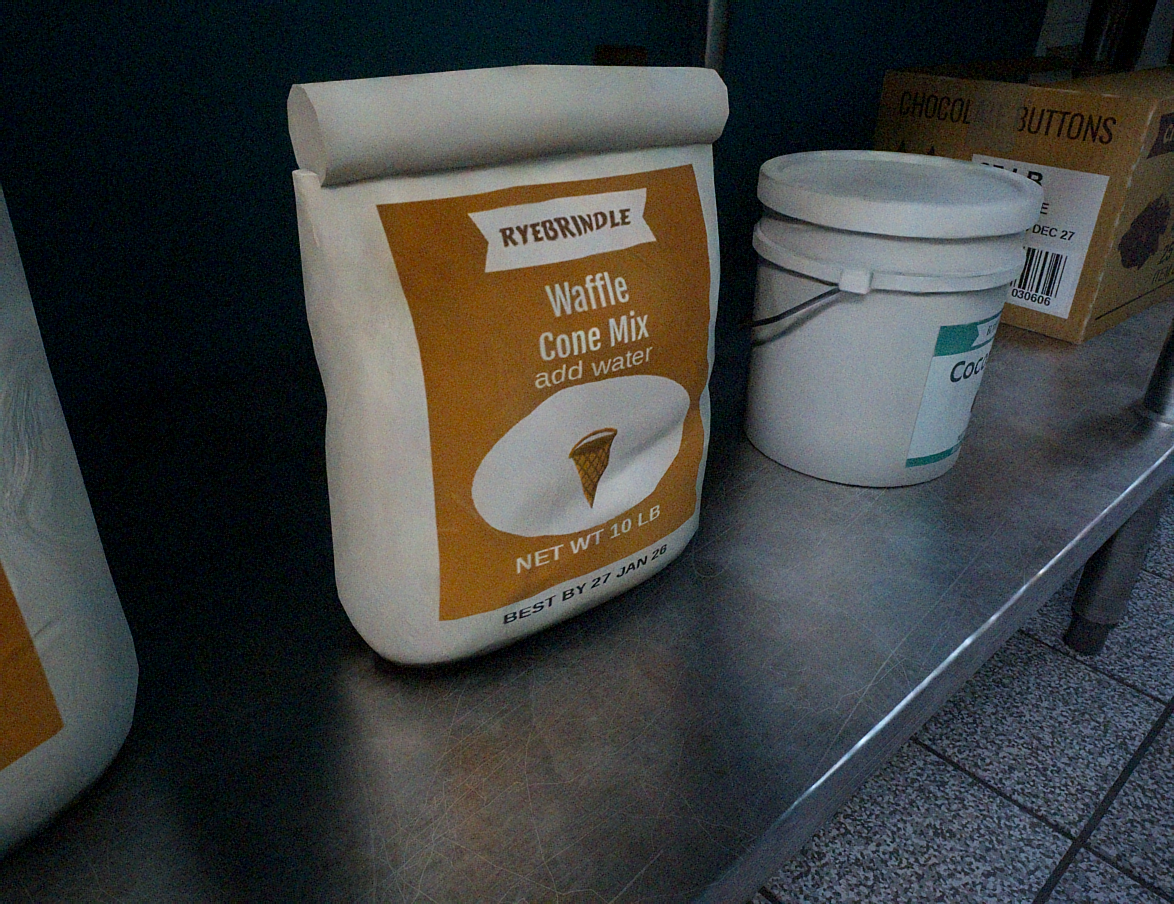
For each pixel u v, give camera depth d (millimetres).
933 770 709
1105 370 808
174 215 691
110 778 382
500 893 340
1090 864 639
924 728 747
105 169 647
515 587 425
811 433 609
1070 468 645
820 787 389
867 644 470
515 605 429
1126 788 699
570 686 436
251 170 719
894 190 570
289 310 786
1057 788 697
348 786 381
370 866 348
